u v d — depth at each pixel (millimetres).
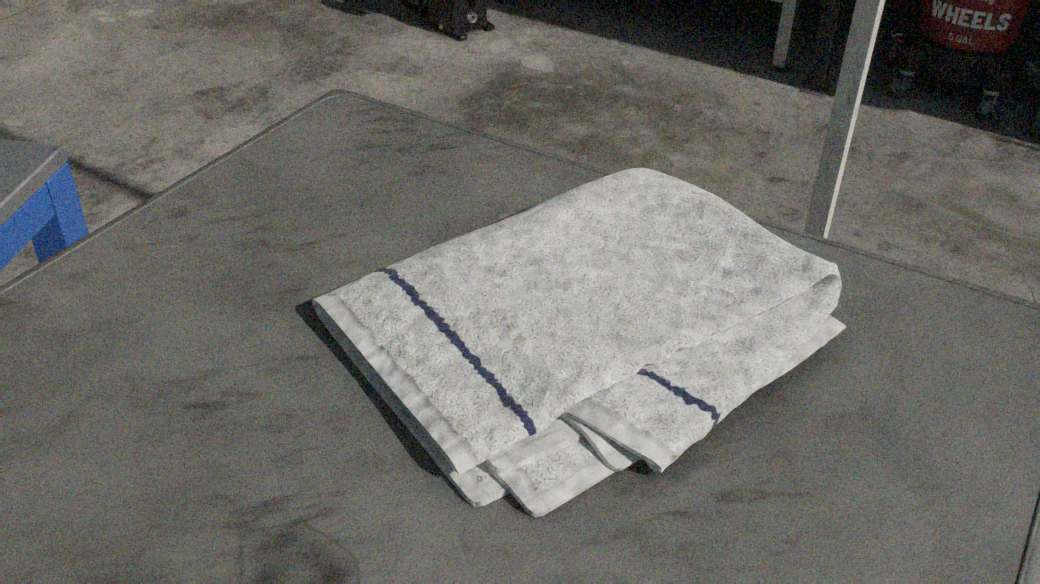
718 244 636
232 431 554
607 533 502
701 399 547
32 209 863
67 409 566
